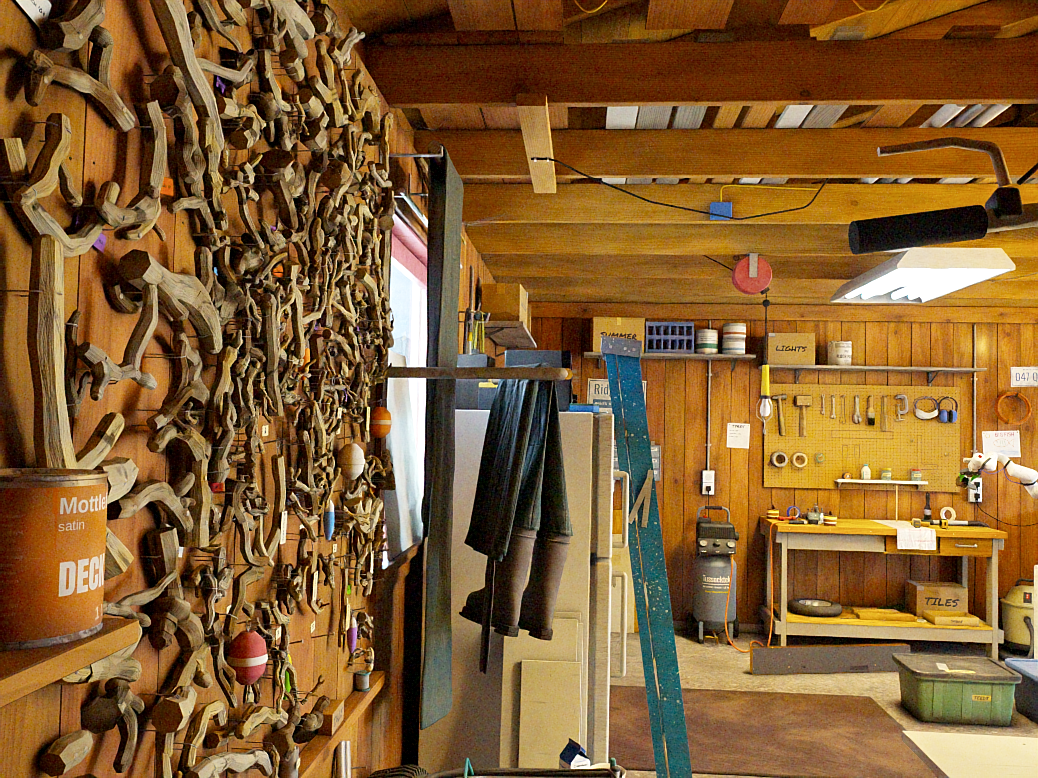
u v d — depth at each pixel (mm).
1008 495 6464
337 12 2345
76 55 1033
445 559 2629
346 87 2010
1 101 903
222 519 1391
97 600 653
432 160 2653
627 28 3170
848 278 5463
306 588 1867
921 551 5945
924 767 3984
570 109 3398
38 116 964
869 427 6538
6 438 921
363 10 2522
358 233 2151
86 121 1057
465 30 2533
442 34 2594
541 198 4112
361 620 2313
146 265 1098
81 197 950
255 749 1534
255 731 1539
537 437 2593
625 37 3240
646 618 3069
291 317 1701
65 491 622
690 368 6689
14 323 930
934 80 2508
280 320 1612
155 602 1218
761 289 4733
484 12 2420
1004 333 6514
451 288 2697
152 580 1242
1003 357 6507
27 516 605
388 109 2647
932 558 6489
